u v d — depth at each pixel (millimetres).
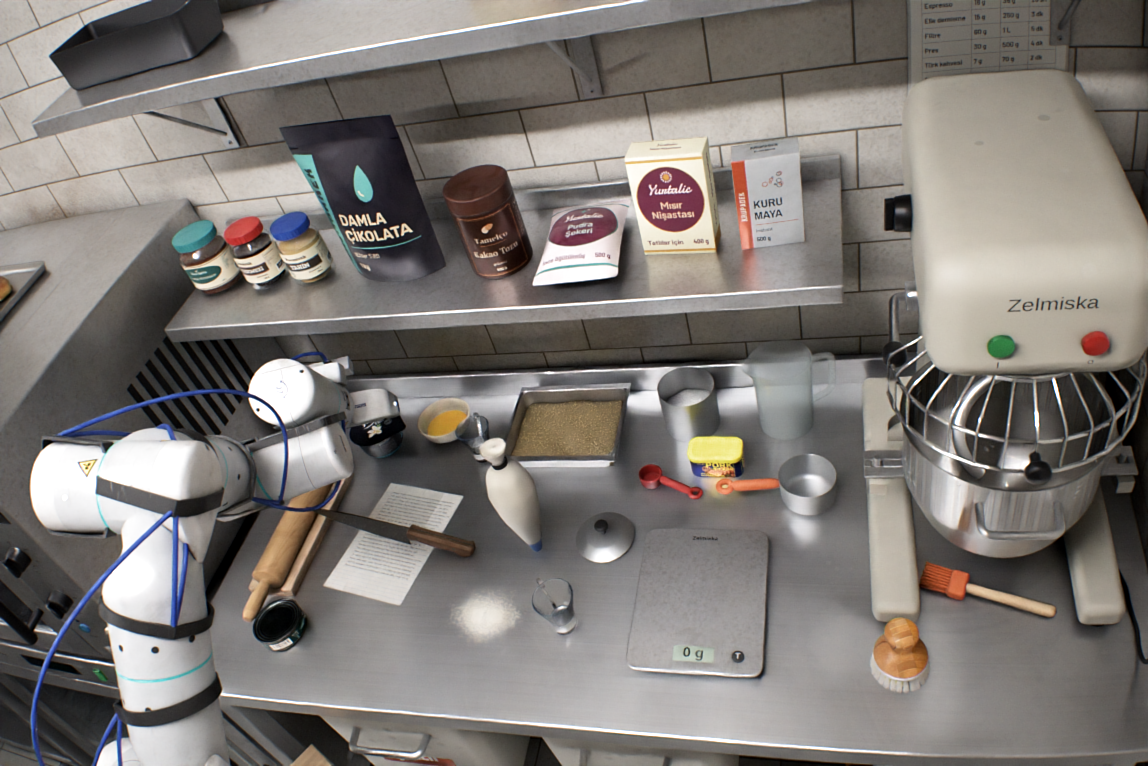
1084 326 820
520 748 1682
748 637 1246
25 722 2026
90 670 1619
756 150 1140
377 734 1519
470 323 1298
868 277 1429
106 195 1622
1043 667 1131
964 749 1084
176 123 1472
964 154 937
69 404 1321
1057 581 1214
